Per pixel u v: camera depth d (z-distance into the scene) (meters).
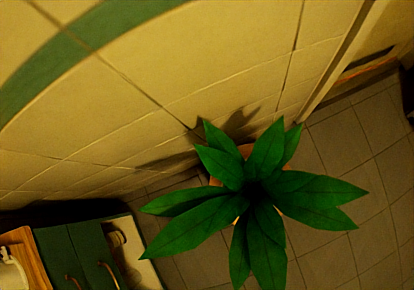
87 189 0.791
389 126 1.042
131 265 1.073
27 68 0.177
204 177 1.195
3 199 0.490
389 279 0.870
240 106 0.574
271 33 0.307
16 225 0.698
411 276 0.825
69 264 0.565
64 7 0.142
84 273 0.607
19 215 0.742
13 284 0.358
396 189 0.976
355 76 1.126
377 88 1.089
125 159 0.621
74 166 0.505
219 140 0.485
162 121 0.473
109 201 1.271
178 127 0.546
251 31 0.287
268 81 0.483
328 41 0.385
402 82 1.056
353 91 1.118
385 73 1.090
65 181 0.587
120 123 0.401
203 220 0.463
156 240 0.409
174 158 0.849
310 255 1.021
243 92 0.492
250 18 0.259
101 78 0.259
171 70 0.311
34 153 0.348
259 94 0.541
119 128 0.423
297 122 1.121
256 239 0.447
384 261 0.909
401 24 0.640
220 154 0.458
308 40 0.359
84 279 0.588
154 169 0.902
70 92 0.253
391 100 1.060
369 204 1.002
